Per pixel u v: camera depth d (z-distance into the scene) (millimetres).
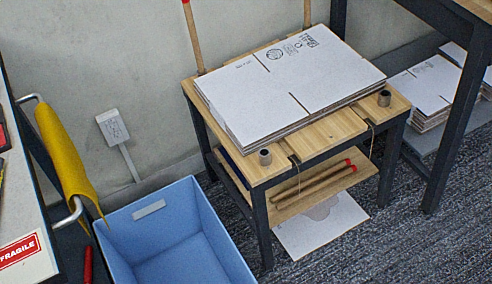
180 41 1465
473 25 1181
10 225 792
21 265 739
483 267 1526
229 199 1812
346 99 1318
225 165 1670
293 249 1639
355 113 1352
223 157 1694
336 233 1661
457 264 1545
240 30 1549
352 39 1841
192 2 1396
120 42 1369
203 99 1416
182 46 1481
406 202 1717
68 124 1470
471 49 1142
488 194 1699
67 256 1478
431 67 1732
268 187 1258
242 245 1679
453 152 1412
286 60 1438
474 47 1131
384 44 1956
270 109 1312
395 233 1643
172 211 1554
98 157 1617
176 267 1605
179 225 1611
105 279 1412
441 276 1526
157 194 1478
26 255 749
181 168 1852
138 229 1530
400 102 1332
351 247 1628
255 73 1416
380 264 1577
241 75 1418
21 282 720
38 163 1411
